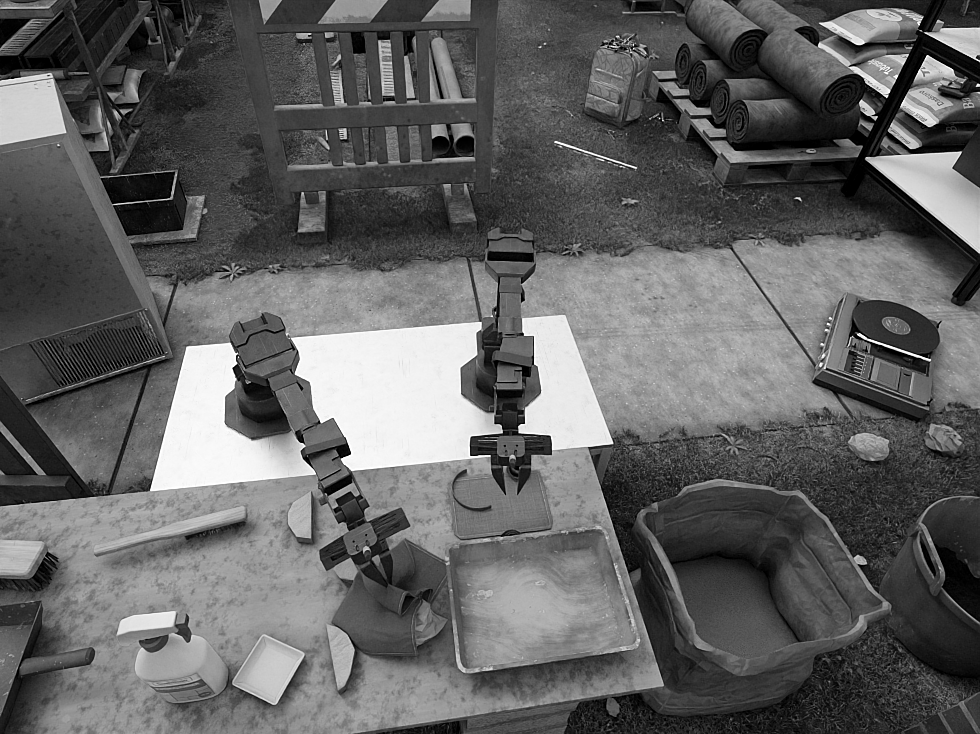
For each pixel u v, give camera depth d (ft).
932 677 5.068
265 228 9.277
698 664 3.979
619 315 8.123
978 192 9.104
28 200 5.471
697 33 11.867
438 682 3.352
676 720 4.774
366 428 4.797
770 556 4.961
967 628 4.518
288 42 14.685
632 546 5.809
